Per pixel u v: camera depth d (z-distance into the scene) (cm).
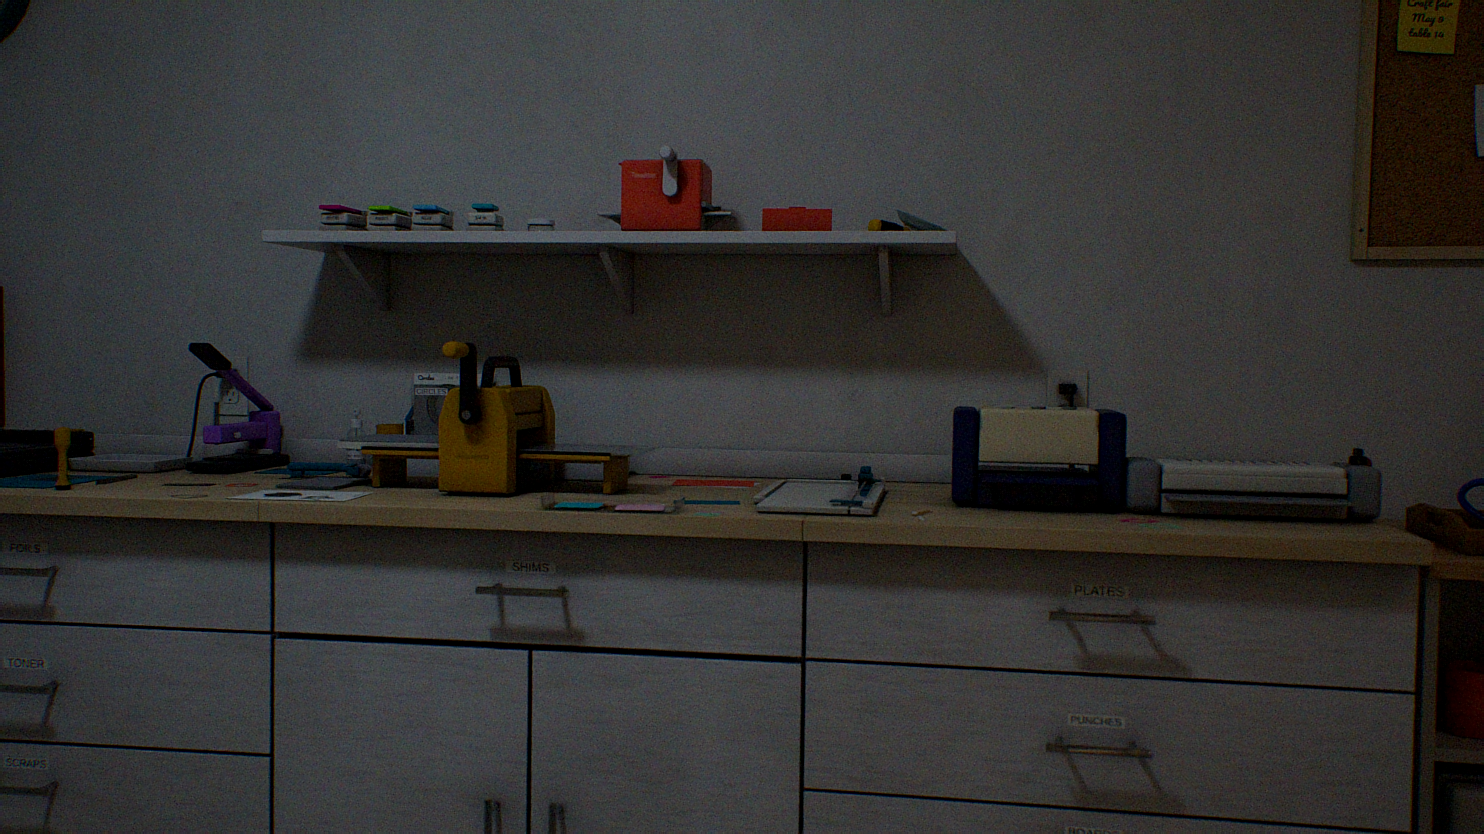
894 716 186.4
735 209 246.0
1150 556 179.9
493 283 254.1
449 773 197.4
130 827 206.0
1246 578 178.0
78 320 268.1
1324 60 228.7
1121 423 196.6
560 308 252.2
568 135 250.4
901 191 241.0
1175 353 234.7
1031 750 183.6
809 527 183.1
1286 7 229.3
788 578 187.9
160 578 203.3
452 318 255.7
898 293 241.9
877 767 187.1
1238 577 178.2
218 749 203.1
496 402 205.1
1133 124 234.1
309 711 200.5
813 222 225.5
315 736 200.5
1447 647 229.9
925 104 239.6
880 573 185.8
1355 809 177.2
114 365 267.4
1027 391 239.1
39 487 210.5
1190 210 233.2
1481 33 223.7
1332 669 176.9
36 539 206.3
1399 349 228.9
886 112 240.8
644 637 191.7
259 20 259.1
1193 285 233.7
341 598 198.8
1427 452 229.0
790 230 225.8
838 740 187.8
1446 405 228.2
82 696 206.3
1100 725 181.9
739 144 245.3
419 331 256.9
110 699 205.6
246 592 201.2
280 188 260.0
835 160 242.6
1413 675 175.3
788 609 188.1
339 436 260.5
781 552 187.9
